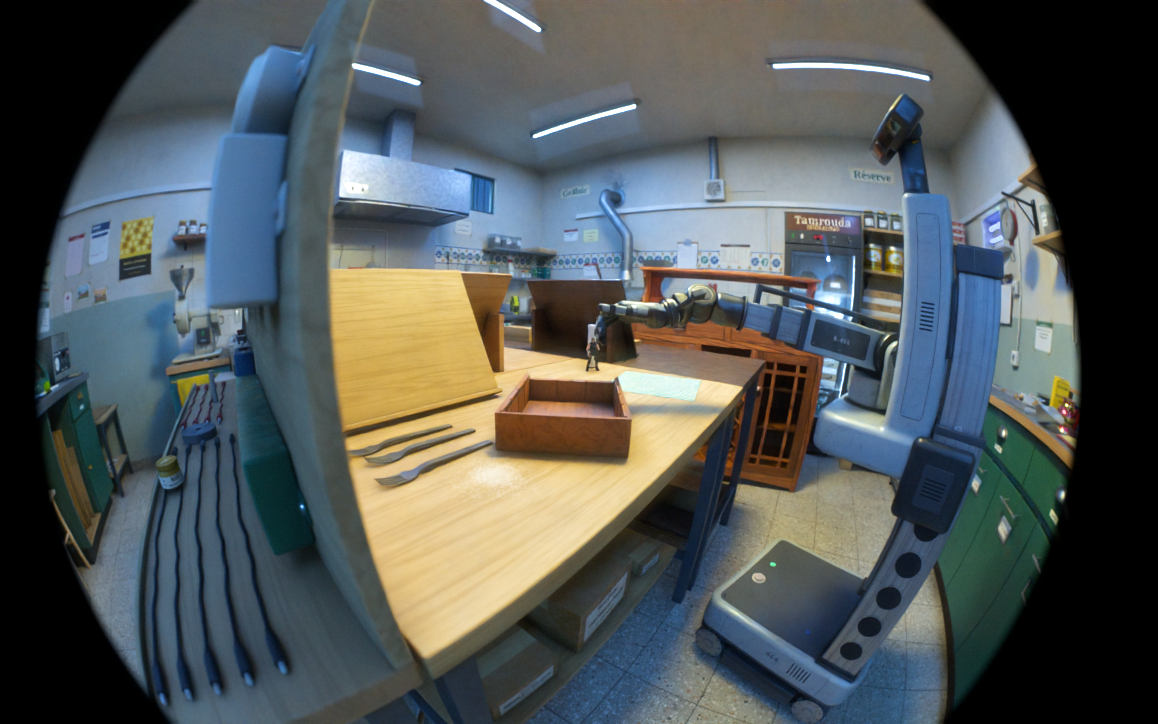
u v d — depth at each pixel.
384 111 2.295
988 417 0.692
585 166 3.821
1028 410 0.402
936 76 0.656
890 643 0.629
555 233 4.282
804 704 0.515
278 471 0.208
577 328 1.432
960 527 0.714
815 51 1.134
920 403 0.421
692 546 1.047
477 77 1.981
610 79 2.016
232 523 0.265
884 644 0.640
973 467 0.304
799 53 1.219
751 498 1.792
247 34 0.778
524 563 0.290
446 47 1.567
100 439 0.999
